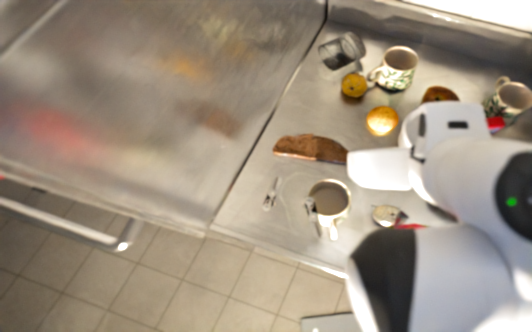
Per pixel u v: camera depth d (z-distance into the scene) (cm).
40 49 28.2
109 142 39.6
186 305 147.1
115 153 41.3
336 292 150.8
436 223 81.6
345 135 91.4
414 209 83.0
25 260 153.5
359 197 84.0
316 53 103.5
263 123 90.1
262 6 63.7
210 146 65.2
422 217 82.2
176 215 62.7
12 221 160.9
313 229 70.6
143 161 47.1
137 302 147.2
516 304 27.6
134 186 47.3
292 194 83.9
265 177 85.7
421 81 99.8
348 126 92.6
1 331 141.3
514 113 86.5
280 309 147.3
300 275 153.5
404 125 80.8
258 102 80.7
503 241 27.4
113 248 65.8
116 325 143.2
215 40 52.8
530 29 91.9
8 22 25.2
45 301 146.5
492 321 27.6
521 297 27.6
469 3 90.6
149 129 45.7
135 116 42.1
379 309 27.2
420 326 26.5
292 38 86.4
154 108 45.0
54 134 32.4
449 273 28.0
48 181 33.8
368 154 45.1
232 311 146.5
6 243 156.5
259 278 152.6
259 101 81.1
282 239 79.1
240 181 85.1
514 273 27.7
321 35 106.6
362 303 28.6
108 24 33.5
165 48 42.6
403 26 102.0
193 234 73.7
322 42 105.4
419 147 40.5
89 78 33.7
